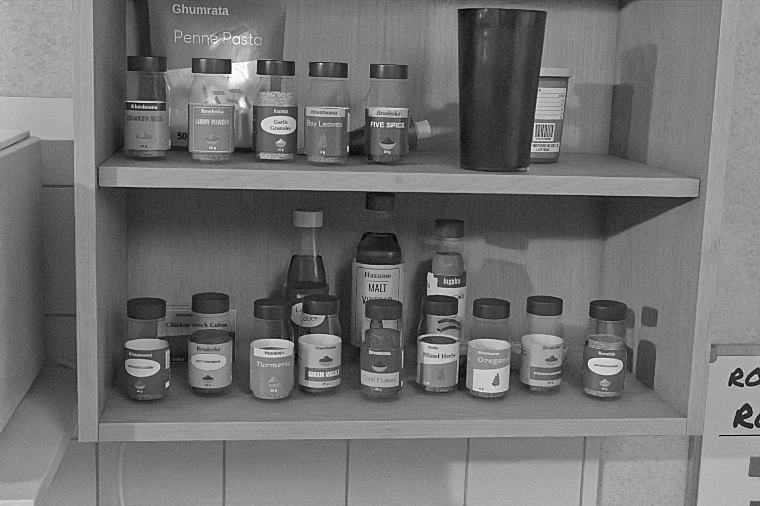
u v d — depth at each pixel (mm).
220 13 1160
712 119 1033
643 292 1203
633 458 1411
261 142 1060
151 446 1321
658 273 1160
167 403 1074
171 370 1186
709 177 1042
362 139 1184
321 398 1106
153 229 1269
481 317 1102
